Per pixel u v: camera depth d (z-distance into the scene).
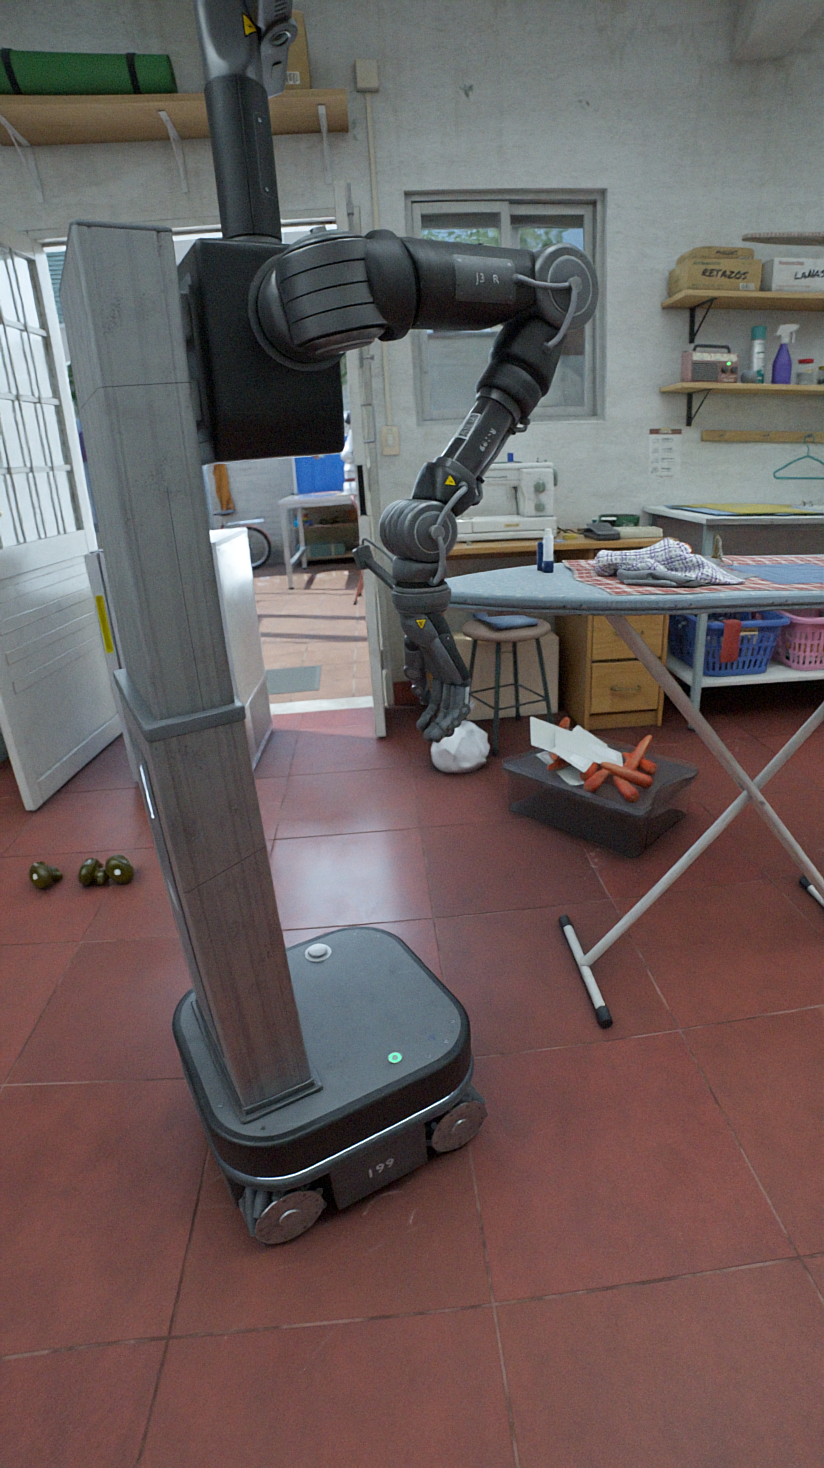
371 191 2.312
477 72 2.189
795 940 1.488
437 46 2.153
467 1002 1.401
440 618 0.728
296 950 1.216
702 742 2.553
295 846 2.024
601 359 2.638
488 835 2.025
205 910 0.755
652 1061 1.216
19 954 1.585
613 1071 1.204
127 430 0.575
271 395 0.662
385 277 0.557
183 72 2.130
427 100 2.210
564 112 2.252
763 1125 1.064
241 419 0.658
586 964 1.446
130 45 2.095
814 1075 1.144
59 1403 0.769
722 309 2.552
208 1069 0.964
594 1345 0.793
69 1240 0.943
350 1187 0.942
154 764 0.676
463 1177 1.027
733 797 2.141
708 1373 0.760
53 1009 1.409
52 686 2.444
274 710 3.145
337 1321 0.836
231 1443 0.727
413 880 1.831
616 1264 0.882
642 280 2.494
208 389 0.642
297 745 2.743
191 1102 1.182
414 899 1.752
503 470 2.436
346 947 1.218
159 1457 0.722
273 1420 0.743
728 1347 0.782
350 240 0.537
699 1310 0.820
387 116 2.221
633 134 2.293
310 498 5.840
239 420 0.658
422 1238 0.937
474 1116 1.061
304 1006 1.083
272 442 0.693
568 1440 0.714
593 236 2.486
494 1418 0.734
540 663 2.537
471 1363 0.784
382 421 2.649
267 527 7.634
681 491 2.838
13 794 2.450
